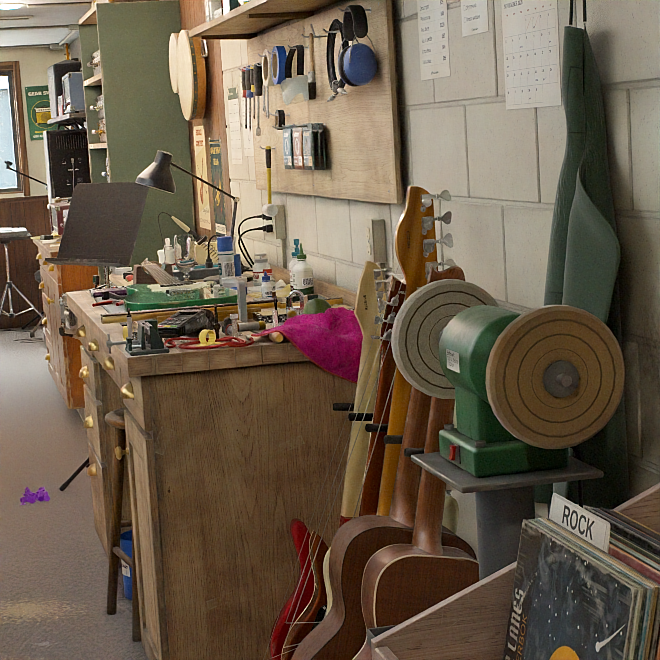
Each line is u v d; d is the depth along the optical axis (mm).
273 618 3769
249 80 5191
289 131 4590
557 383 2168
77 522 5893
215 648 3742
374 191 3927
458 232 3416
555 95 2811
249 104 5213
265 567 3750
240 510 3721
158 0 6895
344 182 4211
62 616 4723
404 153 3761
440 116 3468
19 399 8891
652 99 2438
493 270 3218
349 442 3767
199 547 3707
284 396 3717
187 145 6924
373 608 2991
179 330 3835
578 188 2540
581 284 2541
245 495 3720
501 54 3063
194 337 3890
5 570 5281
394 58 3745
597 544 1751
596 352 2185
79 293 5243
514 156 3043
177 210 6944
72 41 12146
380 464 3465
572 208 2558
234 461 3705
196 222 6959
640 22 2454
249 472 3716
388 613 2994
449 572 3016
